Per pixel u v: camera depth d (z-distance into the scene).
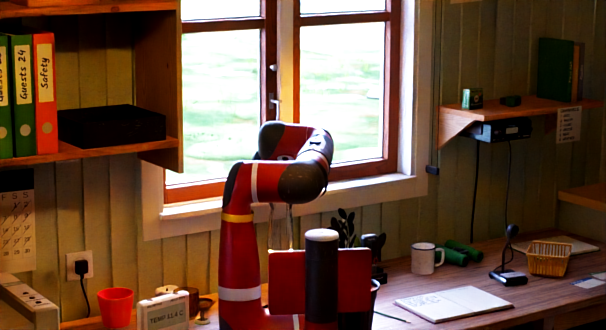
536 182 4.542
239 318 2.941
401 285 3.871
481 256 4.129
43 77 3.069
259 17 3.828
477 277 3.958
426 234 4.274
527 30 4.373
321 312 2.891
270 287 2.920
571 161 4.638
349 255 2.928
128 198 3.577
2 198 3.347
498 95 4.349
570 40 4.509
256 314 2.957
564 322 3.778
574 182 4.662
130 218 3.593
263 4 3.816
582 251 4.232
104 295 3.500
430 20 4.097
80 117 3.415
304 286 2.927
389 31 4.111
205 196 3.810
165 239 3.674
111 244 3.575
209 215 3.739
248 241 2.930
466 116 4.054
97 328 3.454
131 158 3.566
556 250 4.230
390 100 4.161
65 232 3.481
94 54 3.431
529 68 4.416
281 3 3.813
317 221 3.998
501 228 4.481
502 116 4.029
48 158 3.114
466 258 4.075
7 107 3.029
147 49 3.426
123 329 3.448
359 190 4.039
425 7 4.074
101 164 3.507
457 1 4.153
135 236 3.621
